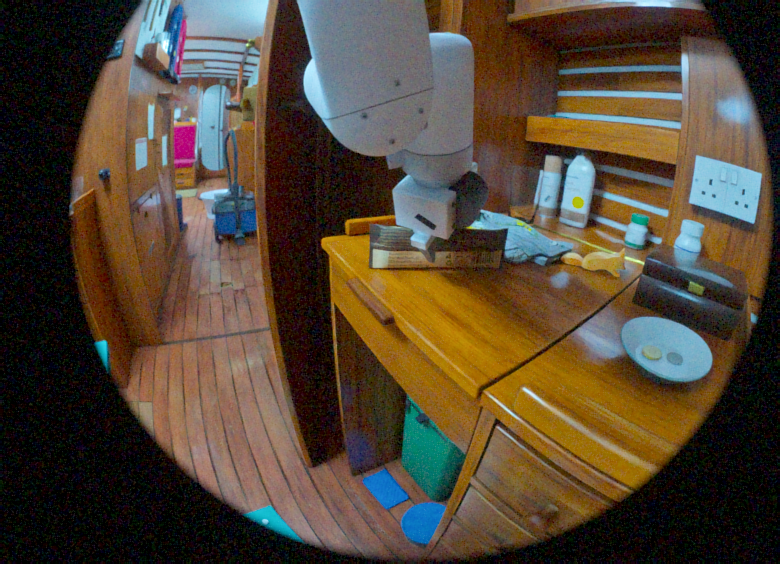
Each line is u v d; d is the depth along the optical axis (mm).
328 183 1282
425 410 301
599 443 128
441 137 273
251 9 1832
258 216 485
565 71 770
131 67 718
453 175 300
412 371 315
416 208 321
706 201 392
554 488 160
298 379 701
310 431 766
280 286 586
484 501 226
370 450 690
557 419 153
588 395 196
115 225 825
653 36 473
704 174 391
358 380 600
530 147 781
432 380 284
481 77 628
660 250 352
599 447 126
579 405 187
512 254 465
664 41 473
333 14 139
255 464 642
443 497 609
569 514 141
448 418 267
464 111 267
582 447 136
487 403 204
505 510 200
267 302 528
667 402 168
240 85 3642
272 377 1042
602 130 581
